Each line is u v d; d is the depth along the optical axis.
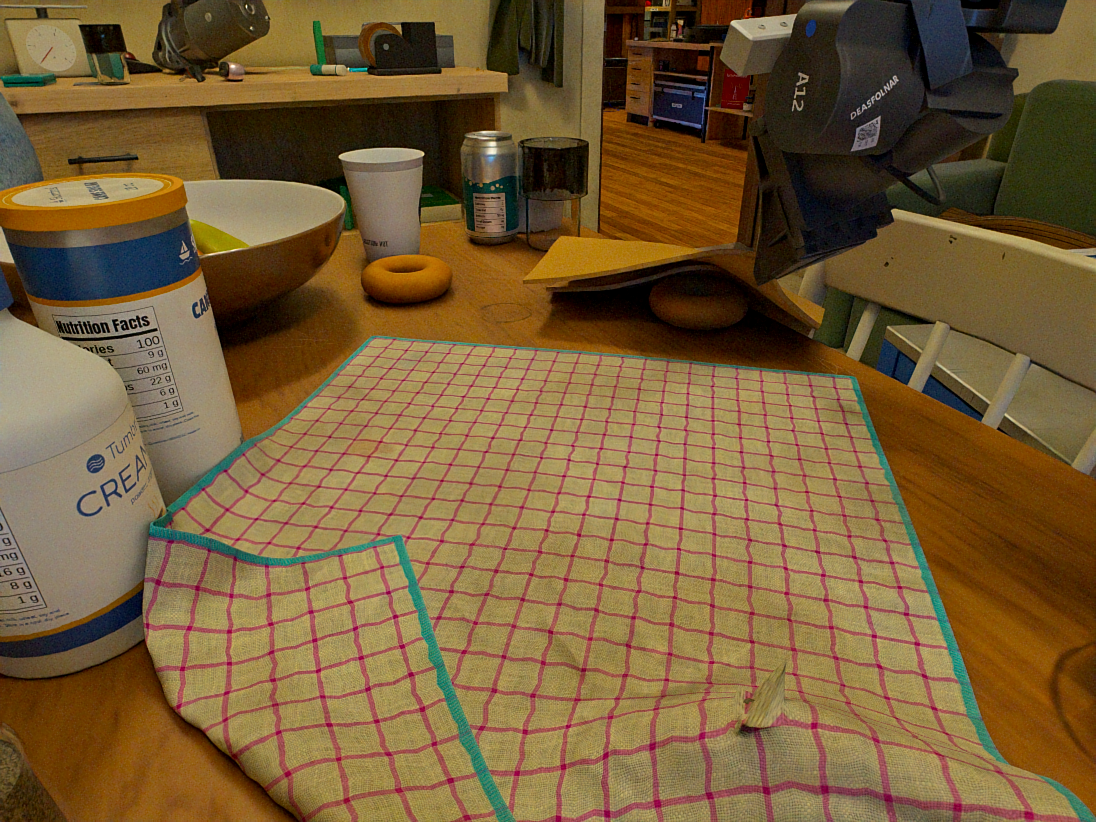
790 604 0.329
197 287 0.365
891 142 0.364
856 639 0.310
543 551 0.361
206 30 1.743
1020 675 0.295
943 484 0.415
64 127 1.547
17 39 1.681
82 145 1.574
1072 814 0.193
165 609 0.294
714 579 0.343
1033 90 1.928
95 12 1.926
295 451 0.444
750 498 0.400
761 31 0.442
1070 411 0.637
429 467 0.428
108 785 0.253
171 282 0.347
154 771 0.258
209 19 1.724
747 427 0.470
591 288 0.666
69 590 0.278
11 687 0.290
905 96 0.345
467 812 0.237
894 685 0.288
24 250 0.318
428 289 0.667
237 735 0.257
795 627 0.316
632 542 0.367
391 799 0.236
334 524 0.381
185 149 1.663
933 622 0.319
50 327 0.337
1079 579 0.345
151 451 0.370
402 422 0.476
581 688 0.286
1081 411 0.637
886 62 0.338
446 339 0.603
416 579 0.342
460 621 0.319
